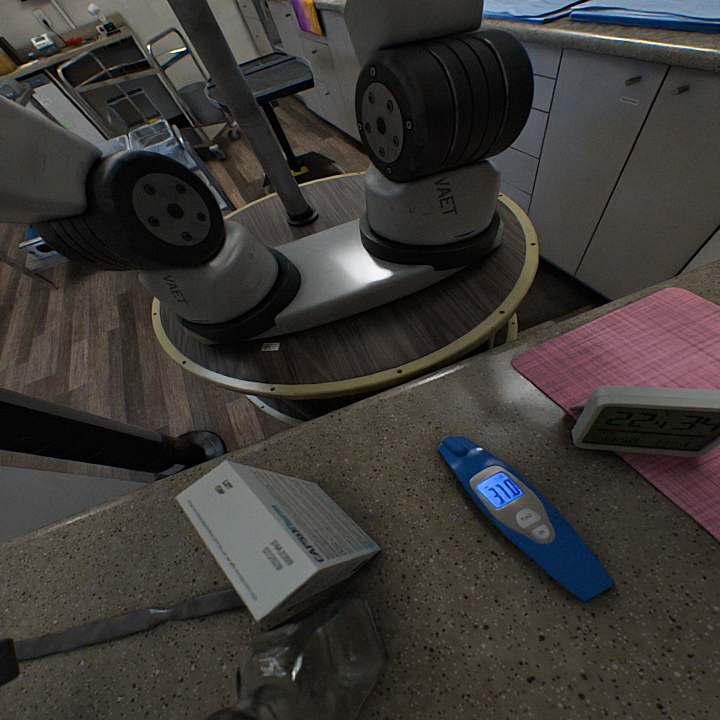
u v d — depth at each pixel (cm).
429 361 39.7
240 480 19.7
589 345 35.2
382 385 40.3
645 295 37.5
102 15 283.9
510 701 22.4
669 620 23.0
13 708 27.9
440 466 31.7
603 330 35.8
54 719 26.9
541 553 25.1
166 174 30.8
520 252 46.5
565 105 98.8
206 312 40.5
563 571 24.4
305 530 19.7
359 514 30.8
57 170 25.4
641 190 94.2
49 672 28.8
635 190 95.7
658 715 20.8
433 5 27.4
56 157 25.3
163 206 30.8
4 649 18.6
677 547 25.0
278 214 65.4
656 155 85.9
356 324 45.2
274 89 161.8
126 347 184.8
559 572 24.4
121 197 27.9
